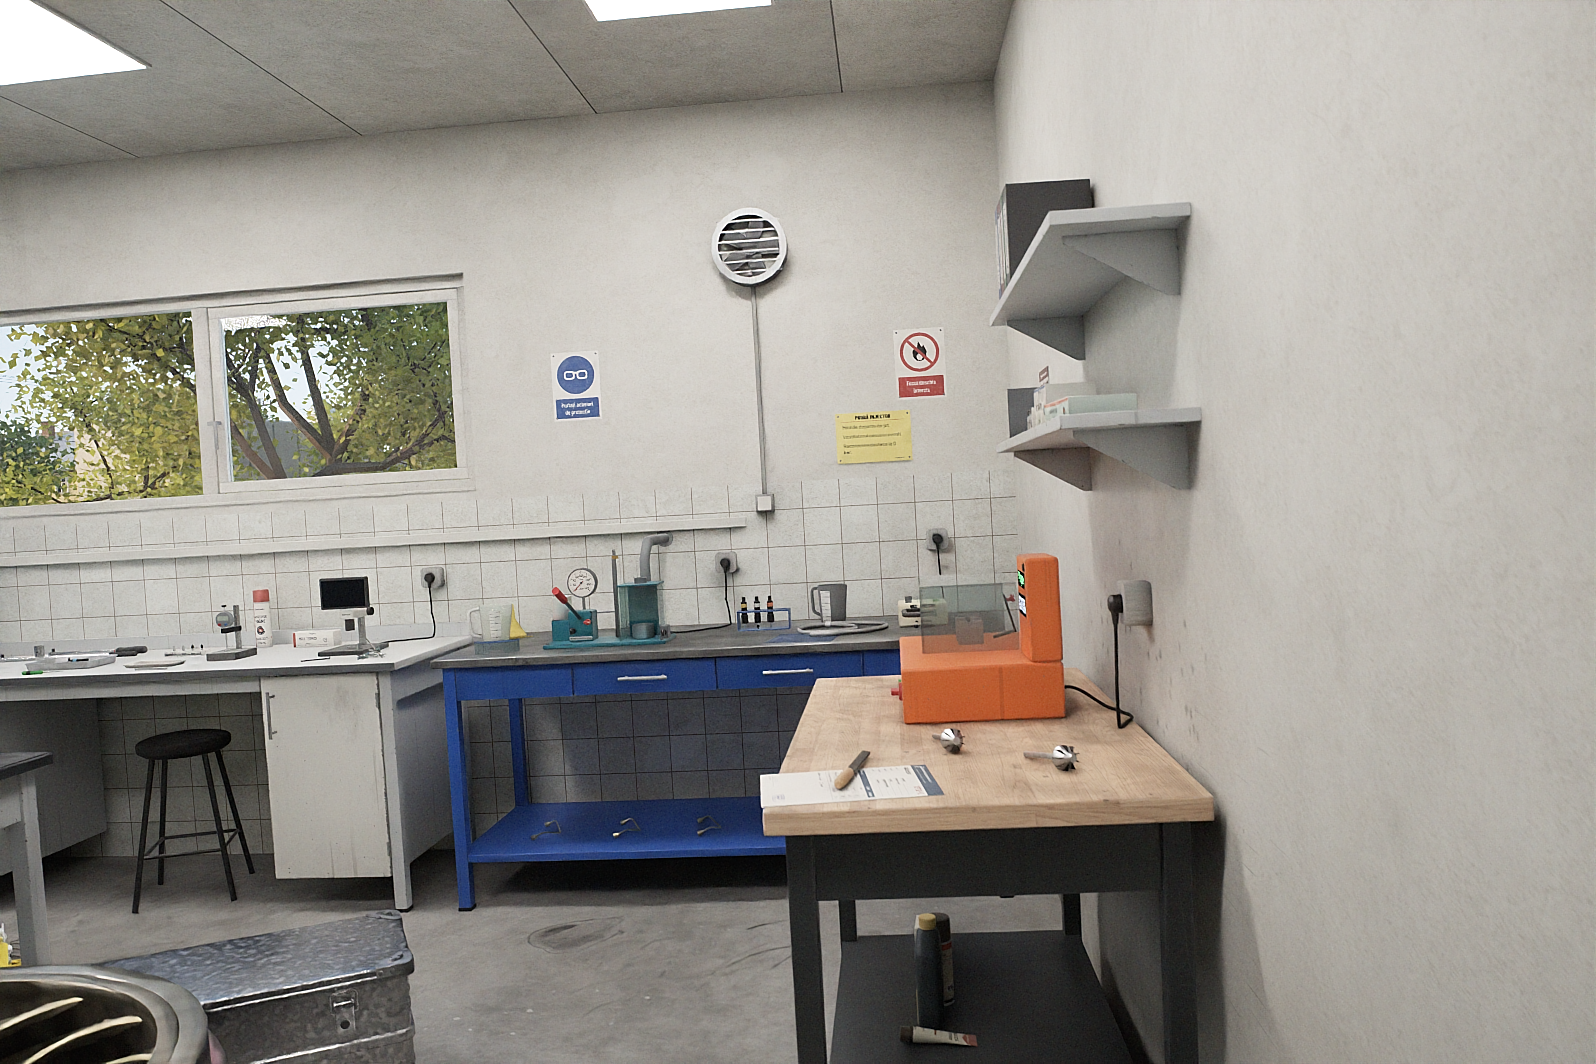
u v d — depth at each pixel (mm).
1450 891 1018
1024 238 2532
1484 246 904
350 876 4009
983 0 3715
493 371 4660
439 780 4459
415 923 3887
